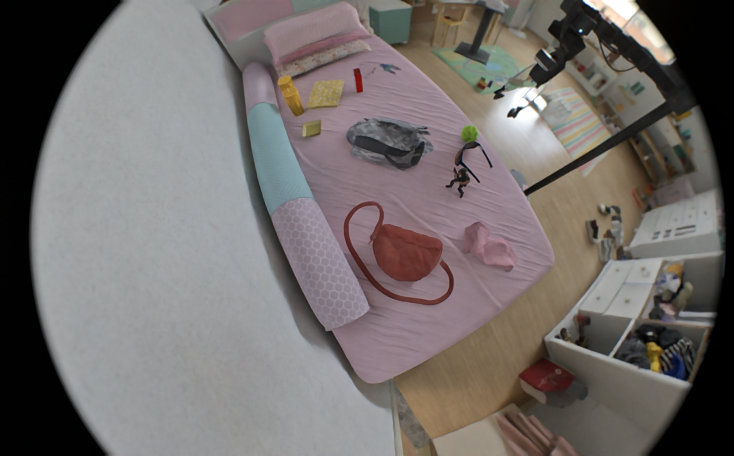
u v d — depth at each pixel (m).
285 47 0.573
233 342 0.226
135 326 0.099
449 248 0.596
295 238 0.465
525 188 1.063
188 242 0.225
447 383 0.991
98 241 0.085
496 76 1.498
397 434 0.521
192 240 0.235
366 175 0.649
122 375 0.065
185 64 0.288
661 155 1.017
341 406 0.384
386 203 0.630
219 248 0.297
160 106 0.202
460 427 0.912
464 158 0.662
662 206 0.969
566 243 1.147
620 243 1.099
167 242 0.183
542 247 0.592
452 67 1.505
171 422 0.080
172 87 0.238
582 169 1.276
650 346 0.339
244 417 0.159
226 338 0.217
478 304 0.562
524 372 0.955
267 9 0.529
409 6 1.151
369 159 0.628
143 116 0.162
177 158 0.241
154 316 0.126
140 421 0.056
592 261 1.110
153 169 0.181
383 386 0.782
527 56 1.658
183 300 0.176
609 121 1.471
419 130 0.614
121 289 0.098
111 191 0.107
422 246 0.502
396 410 0.690
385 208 0.627
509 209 0.620
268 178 0.503
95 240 0.081
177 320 0.154
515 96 1.443
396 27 1.369
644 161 1.228
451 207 0.626
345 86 0.750
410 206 0.628
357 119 0.703
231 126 0.529
